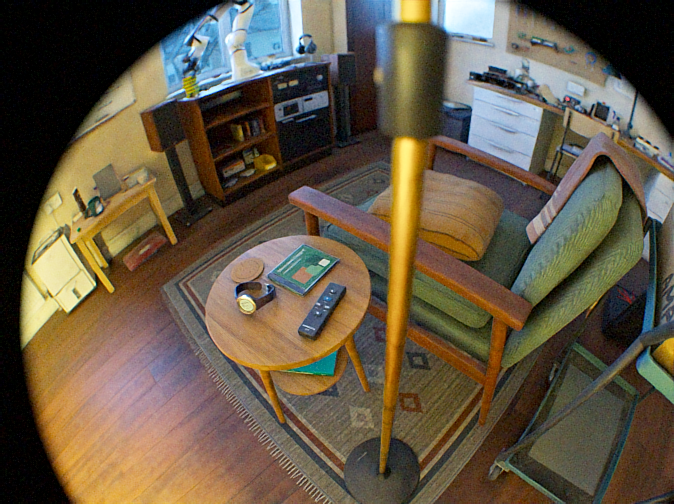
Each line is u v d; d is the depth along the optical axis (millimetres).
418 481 915
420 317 971
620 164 475
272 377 931
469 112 2215
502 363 830
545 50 1507
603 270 461
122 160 1393
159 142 1294
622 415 840
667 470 794
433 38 92
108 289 1454
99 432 958
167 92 1331
